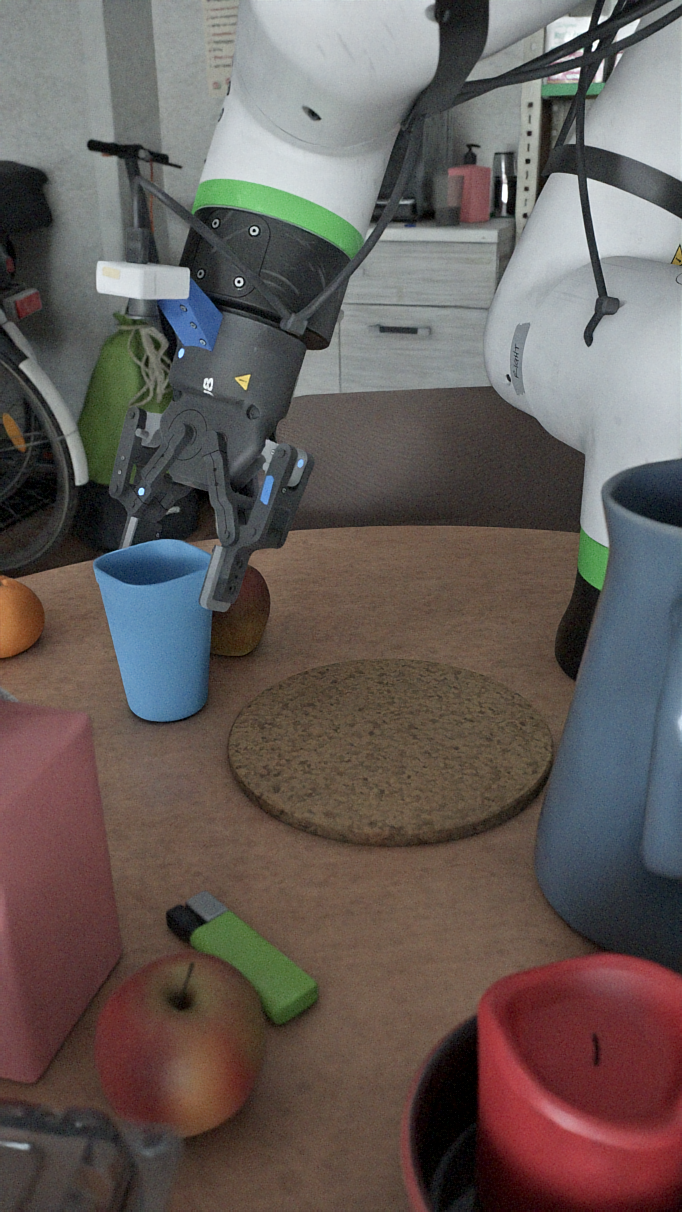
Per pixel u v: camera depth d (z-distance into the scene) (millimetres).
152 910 484
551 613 773
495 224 2506
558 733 620
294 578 843
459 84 523
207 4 3139
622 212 703
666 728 355
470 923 472
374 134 542
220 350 586
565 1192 298
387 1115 380
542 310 692
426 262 2479
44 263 3372
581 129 642
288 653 722
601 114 717
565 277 693
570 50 546
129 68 3135
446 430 1069
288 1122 378
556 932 466
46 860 383
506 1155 310
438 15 455
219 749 611
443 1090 343
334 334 2633
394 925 472
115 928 445
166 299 568
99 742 620
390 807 538
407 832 521
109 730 633
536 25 492
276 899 490
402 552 891
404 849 522
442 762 576
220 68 3204
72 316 3415
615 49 534
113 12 3016
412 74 477
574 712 457
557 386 666
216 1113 354
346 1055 405
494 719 617
